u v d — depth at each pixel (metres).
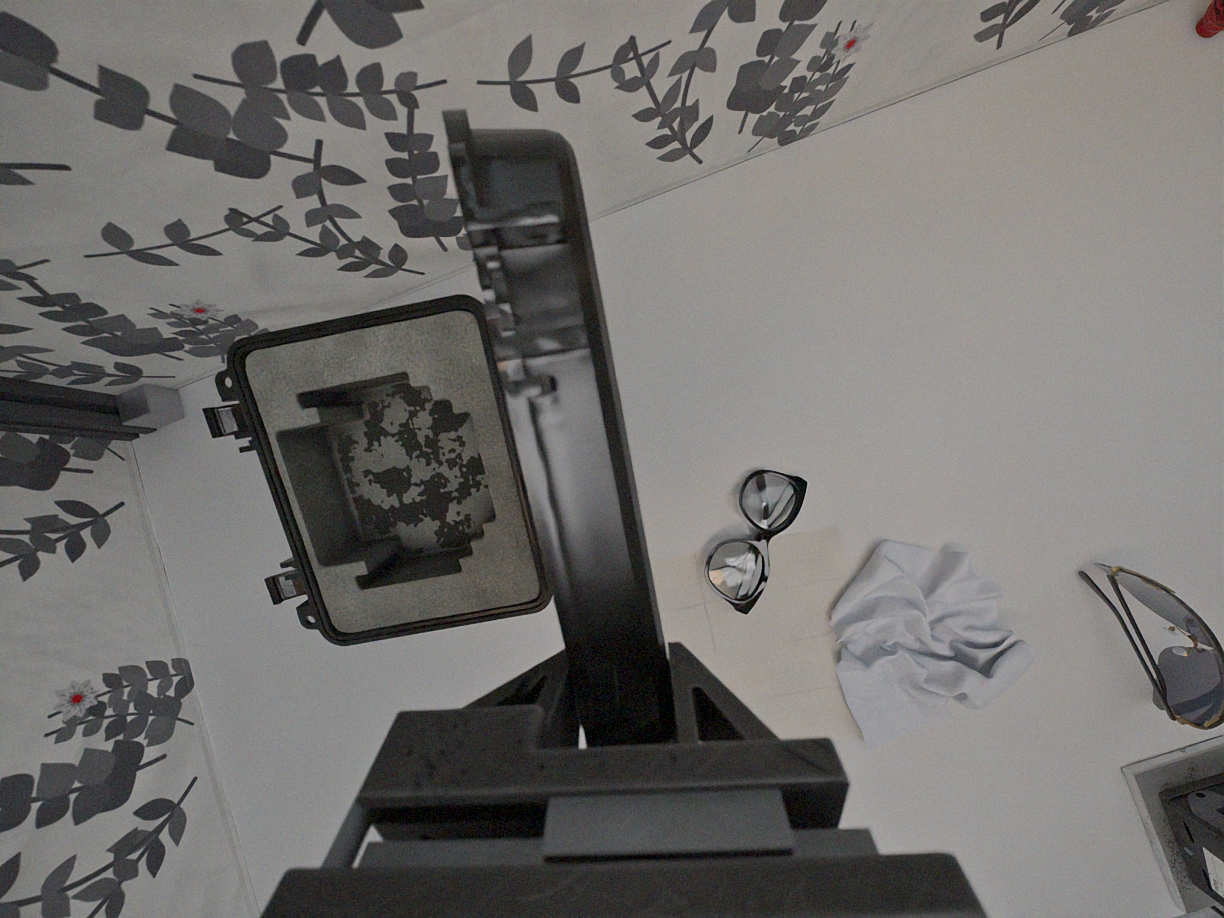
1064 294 0.421
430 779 0.076
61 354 0.384
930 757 0.412
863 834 0.069
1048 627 0.408
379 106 0.277
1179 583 0.400
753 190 0.452
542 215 0.085
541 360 0.102
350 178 0.319
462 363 0.264
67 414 0.420
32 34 0.191
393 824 0.079
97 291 0.335
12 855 0.322
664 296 0.455
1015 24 0.392
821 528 0.430
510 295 0.098
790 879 0.059
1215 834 0.342
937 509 0.422
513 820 0.078
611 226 0.464
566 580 0.108
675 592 0.439
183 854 0.419
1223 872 0.345
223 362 0.482
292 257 0.372
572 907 0.059
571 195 0.099
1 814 0.324
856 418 0.433
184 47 0.215
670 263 0.456
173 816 0.422
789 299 0.444
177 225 0.306
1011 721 0.407
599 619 0.115
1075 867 0.396
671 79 0.331
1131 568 0.404
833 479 0.432
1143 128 0.422
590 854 0.066
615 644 0.118
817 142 0.449
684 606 0.438
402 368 0.264
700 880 0.060
